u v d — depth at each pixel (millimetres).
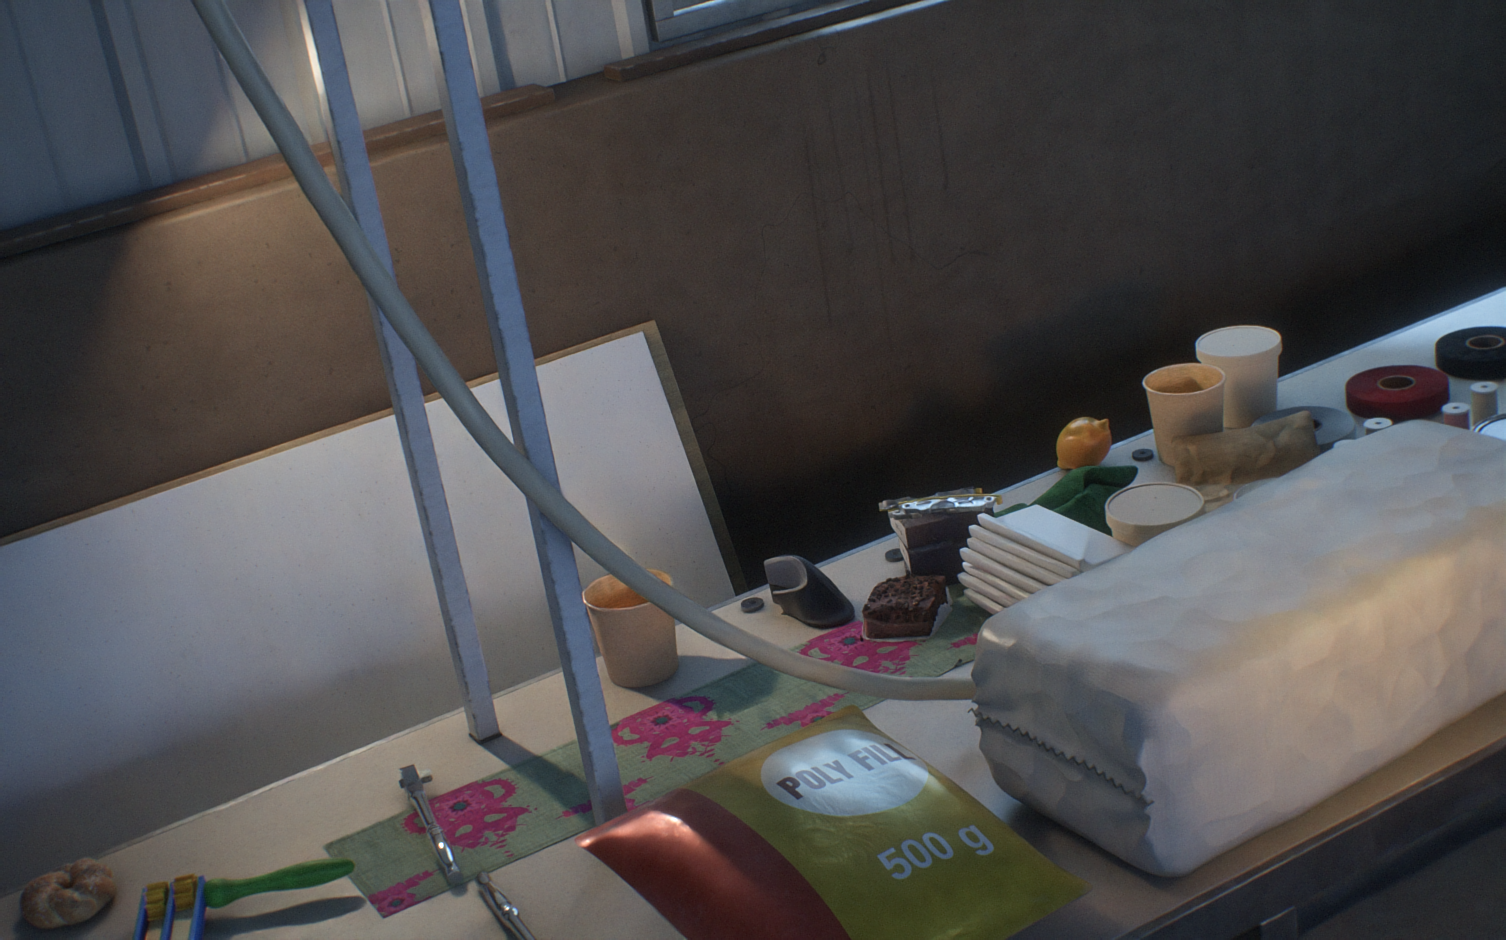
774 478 3167
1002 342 3312
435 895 2022
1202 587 1929
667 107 2918
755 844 1802
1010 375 3337
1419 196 3679
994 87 3178
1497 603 1975
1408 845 3145
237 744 2682
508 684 2831
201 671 2671
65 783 2595
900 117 3110
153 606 2653
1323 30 3470
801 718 2217
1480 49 3659
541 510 1867
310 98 2803
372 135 2784
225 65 2745
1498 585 1972
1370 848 1928
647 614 2294
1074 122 3269
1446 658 1954
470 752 2258
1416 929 2968
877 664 2297
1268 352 2667
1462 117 3680
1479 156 3726
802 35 3025
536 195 2856
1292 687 1847
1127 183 3352
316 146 2775
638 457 2931
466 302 2846
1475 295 3814
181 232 2632
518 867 2045
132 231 2604
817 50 3011
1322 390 2779
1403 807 1936
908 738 2152
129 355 2640
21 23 2609
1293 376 2837
